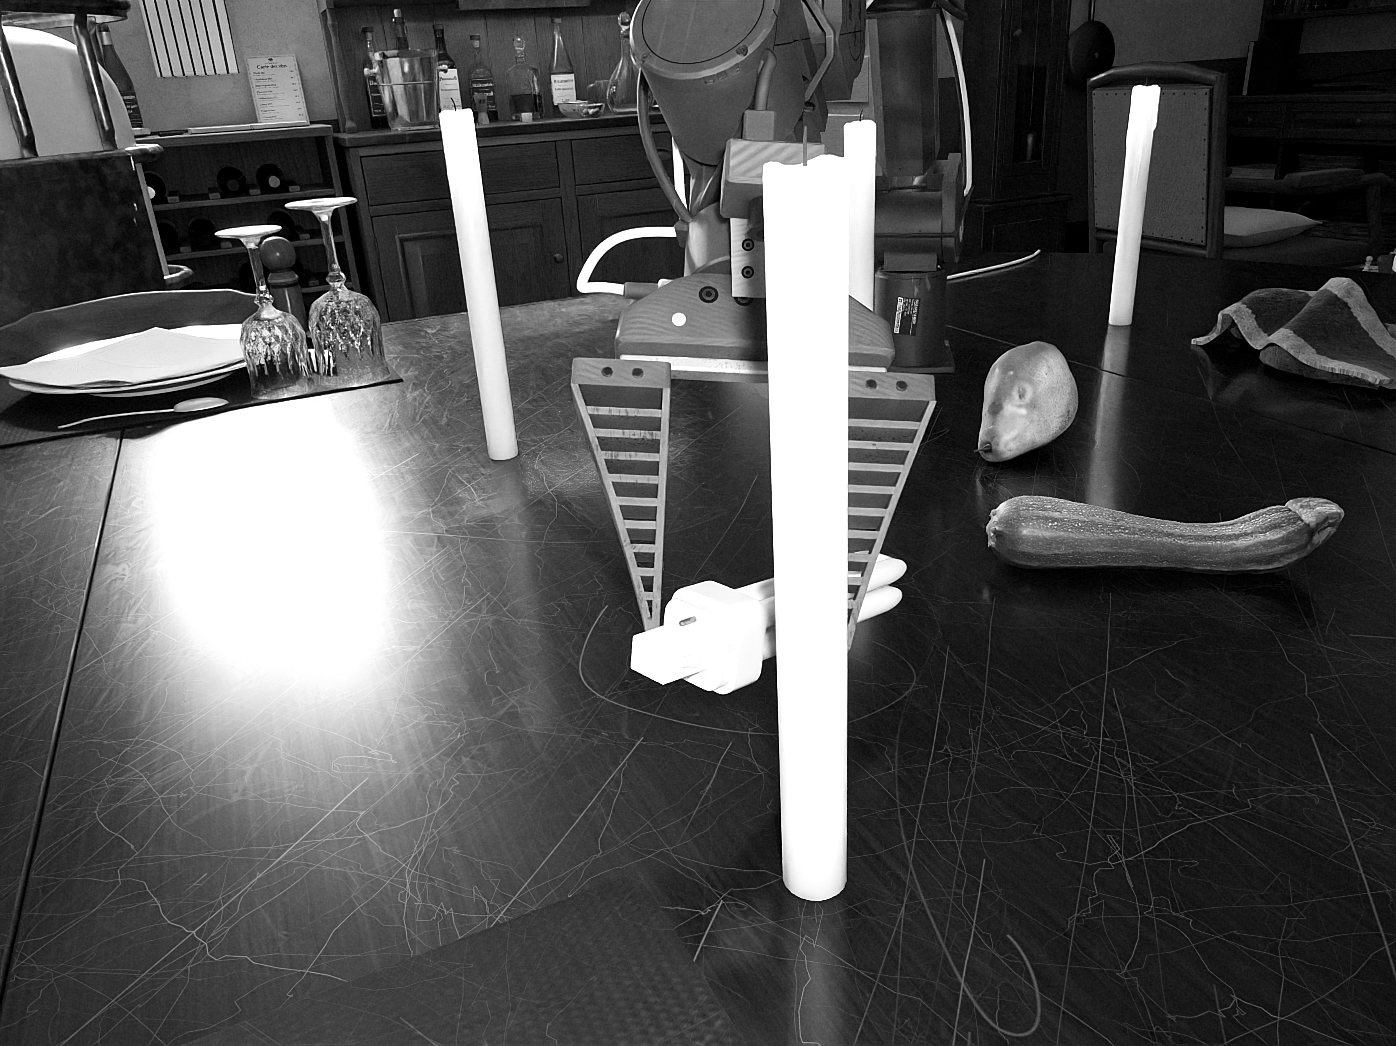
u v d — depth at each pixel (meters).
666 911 0.344
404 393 0.961
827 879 0.340
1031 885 0.345
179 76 3.022
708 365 0.424
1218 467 0.678
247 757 0.439
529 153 3.106
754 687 0.466
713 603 0.366
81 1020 0.316
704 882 0.355
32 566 0.639
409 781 0.417
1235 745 0.408
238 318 1.255
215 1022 0.312
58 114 1.585
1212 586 0.529
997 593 0.535
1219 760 0.400
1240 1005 0.297
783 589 0.301
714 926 0.336
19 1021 0.317
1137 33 4.452
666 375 0.416
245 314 1.253
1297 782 0.385
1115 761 0.403
